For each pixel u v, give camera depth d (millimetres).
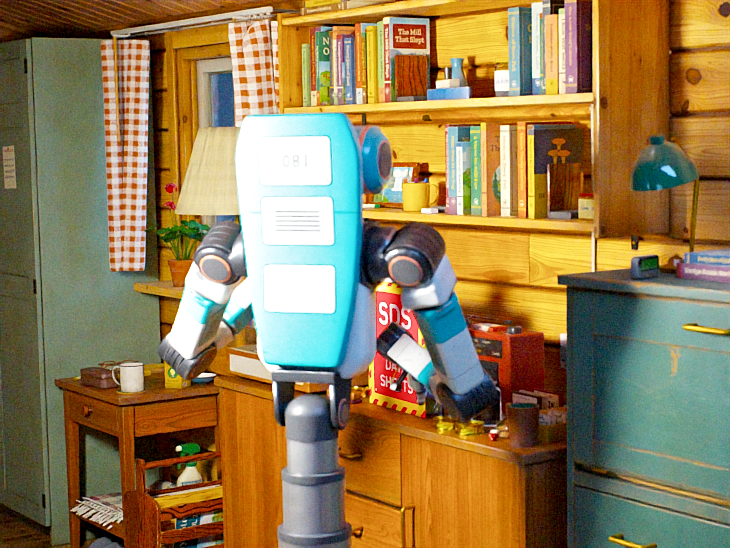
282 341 2760
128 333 5212
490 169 3484
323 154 2687
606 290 2873
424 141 3963
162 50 5191
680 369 2716
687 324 2655
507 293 3727
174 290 4841
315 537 2755
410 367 3067
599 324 2877
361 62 3880
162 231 4857
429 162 3952
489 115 3734
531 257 3643
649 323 2767
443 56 3870
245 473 4010
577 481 2969
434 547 3329
